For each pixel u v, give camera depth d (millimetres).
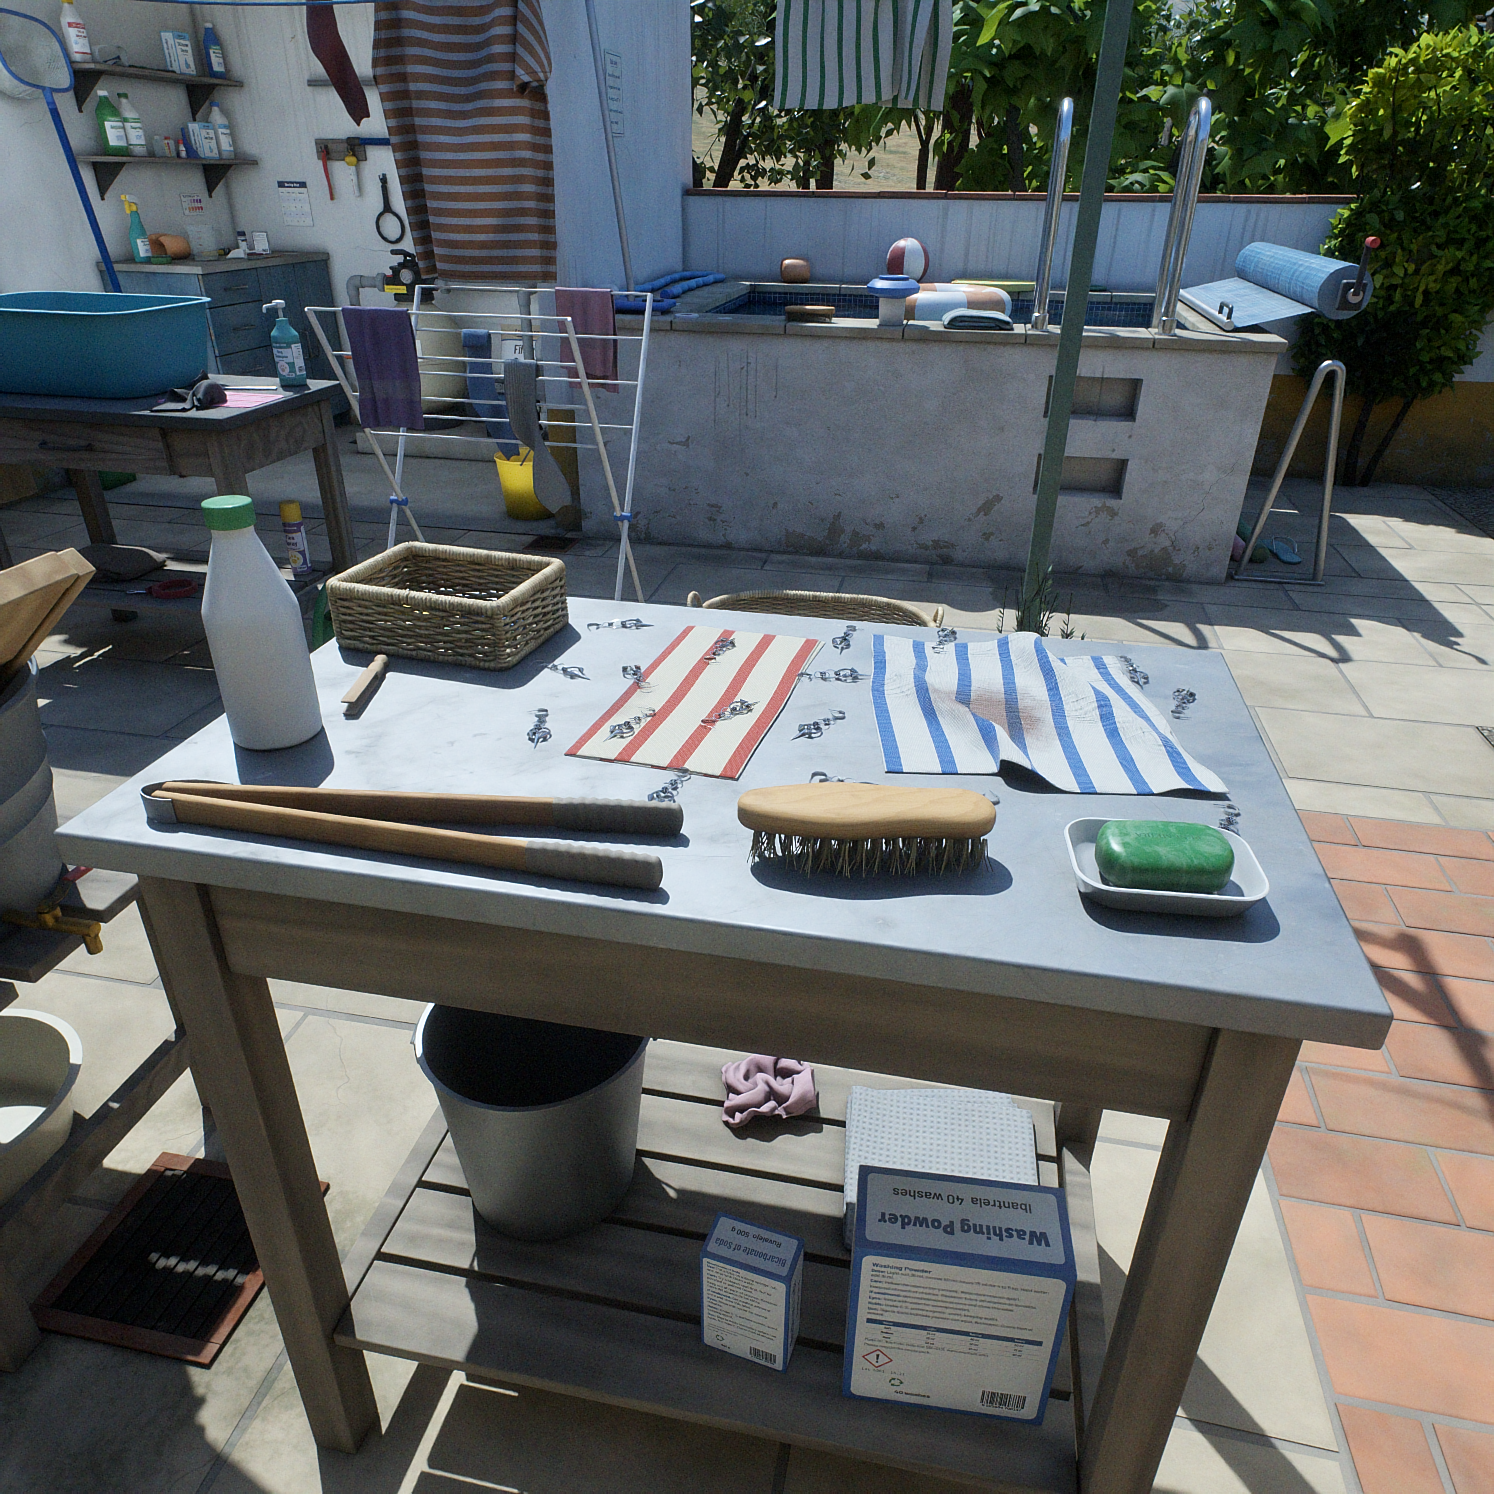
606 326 2693
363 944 817
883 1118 1319
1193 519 3652
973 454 3698
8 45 4202
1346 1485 1163
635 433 2632
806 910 698
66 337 2529
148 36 4870
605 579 3702
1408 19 5540
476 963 803
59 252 4520
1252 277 4273
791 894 714
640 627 1131
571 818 773
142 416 2465
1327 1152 1553
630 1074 1117
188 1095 1625
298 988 1838
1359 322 4645
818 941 677
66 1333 1288
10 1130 1557
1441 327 4635
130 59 4784
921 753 888
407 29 2400
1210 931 684
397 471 2738
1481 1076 1689
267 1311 1320
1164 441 3556
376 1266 1153
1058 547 3788
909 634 1122
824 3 2230
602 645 1087
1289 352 4841
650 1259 1163
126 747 2591
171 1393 1232
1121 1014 705
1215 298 4184
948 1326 964
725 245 5107
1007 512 3767
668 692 986
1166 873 691
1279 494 4804
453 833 732
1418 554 4044
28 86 4092
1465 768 2574
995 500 3756
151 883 819
